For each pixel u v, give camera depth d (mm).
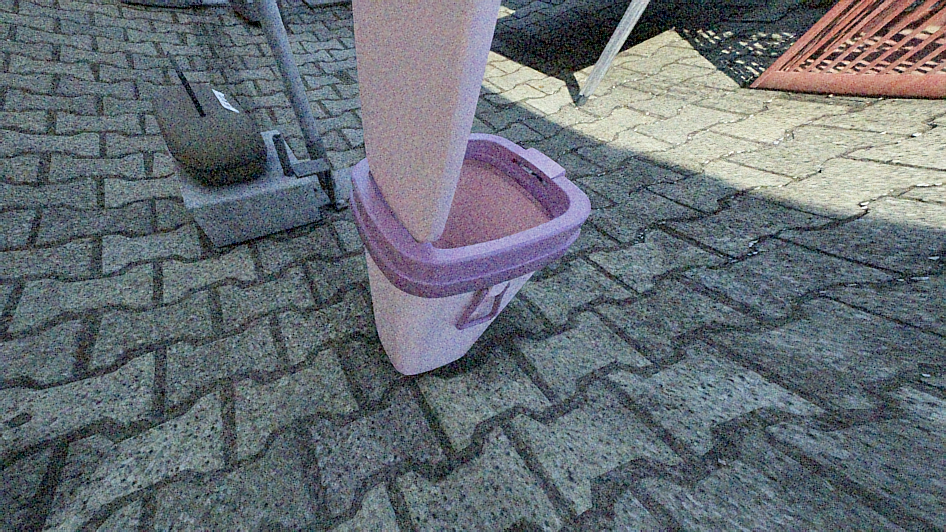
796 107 907
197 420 439
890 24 1041
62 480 403
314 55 1394
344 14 1702
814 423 446
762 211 694
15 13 1323
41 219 700
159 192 783
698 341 516
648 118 967
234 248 668
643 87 1083
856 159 768
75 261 631
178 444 421
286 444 417
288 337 526
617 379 475
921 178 711
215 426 434
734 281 589
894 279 580
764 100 947
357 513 371
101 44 1272
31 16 1329
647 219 705
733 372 484
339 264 638
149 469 404
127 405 455
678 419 441
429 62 138
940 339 515
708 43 1197
